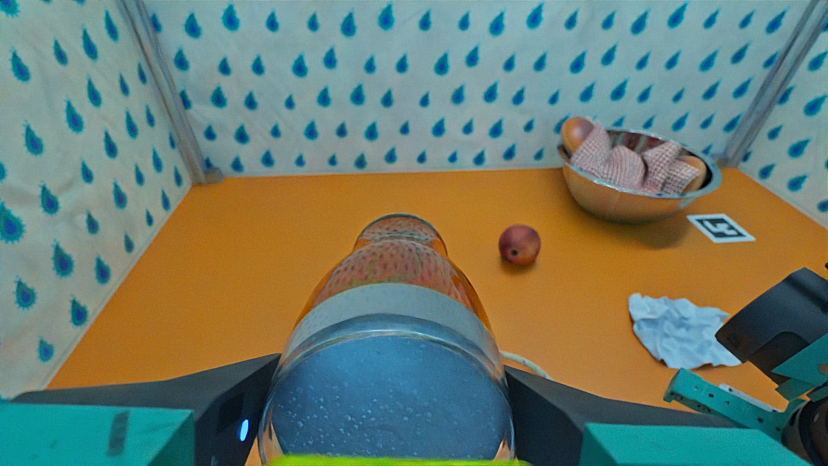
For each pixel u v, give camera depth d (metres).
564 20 0.697
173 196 0.750
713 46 0.746
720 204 0.779
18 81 0.441
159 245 0.667
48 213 0.474
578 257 0.650
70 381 0.467
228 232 0.697
